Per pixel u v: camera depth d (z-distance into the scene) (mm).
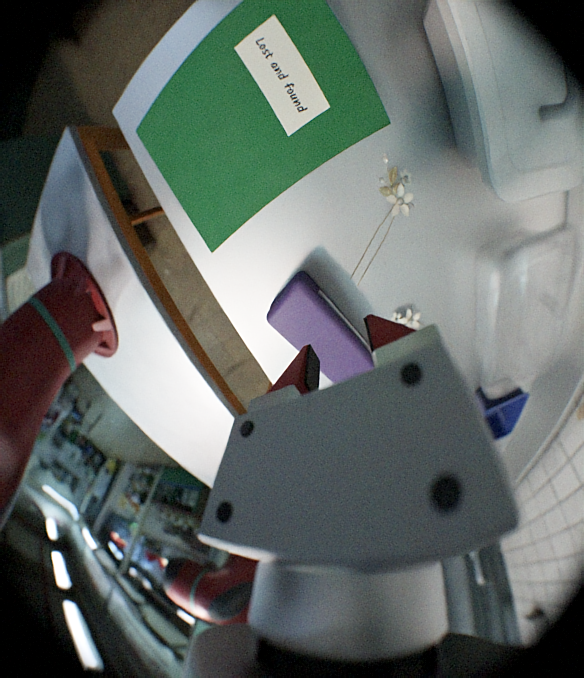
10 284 438
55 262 221
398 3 70
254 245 213
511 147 73
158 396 383
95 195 174
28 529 2079
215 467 550
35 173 399
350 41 92
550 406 204
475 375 265
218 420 387
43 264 238
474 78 59
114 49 453
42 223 192
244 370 1586
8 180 290
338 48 97
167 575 377
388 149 146
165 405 398
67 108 575
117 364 353
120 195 857
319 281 226
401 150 144
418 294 216
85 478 5127
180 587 352
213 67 110
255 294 245
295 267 221
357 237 195
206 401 357
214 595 341
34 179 400
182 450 528
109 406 2625
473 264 183
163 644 856
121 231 213
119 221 211
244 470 60
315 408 62
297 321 216
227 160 156
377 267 208
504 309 201
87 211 184
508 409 269
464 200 153
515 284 180
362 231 191
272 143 146
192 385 338
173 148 150
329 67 107
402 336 79
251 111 132
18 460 111
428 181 153
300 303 205
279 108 129
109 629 1134
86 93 557
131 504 3226
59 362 200
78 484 4775
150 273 258
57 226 195
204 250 221
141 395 399
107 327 277
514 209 139
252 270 229
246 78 116
